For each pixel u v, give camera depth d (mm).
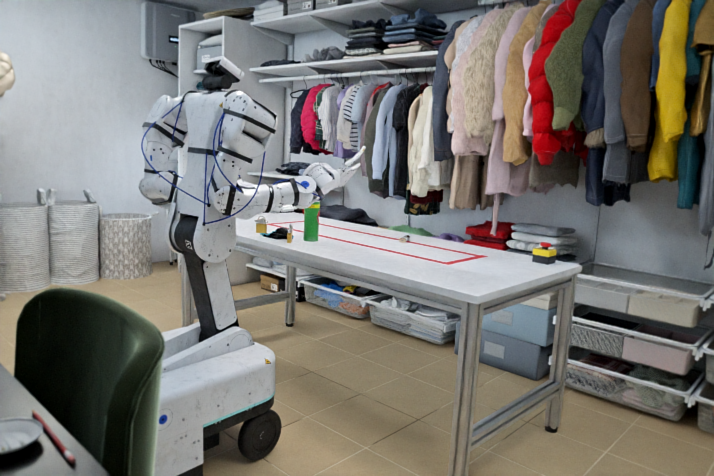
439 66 2822
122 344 897
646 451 2175
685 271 2646
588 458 2110
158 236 5036
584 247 2971
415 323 3343
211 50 4364
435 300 1800
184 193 1938
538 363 2803
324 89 3589
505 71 2551
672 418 2413
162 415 1633
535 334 2795
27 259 3914
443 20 3449
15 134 4074
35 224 3931
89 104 4432
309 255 2184
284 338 3267
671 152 2266
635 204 2777
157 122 1976
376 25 3394
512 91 2506
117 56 4538
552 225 3083
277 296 3366
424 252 2320
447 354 3137
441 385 2719
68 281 4166
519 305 2842
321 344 3200
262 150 1796
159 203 2031
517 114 2511
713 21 2021
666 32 2107
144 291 4098
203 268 1929
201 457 1764
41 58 4127
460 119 2662
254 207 1846
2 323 3258
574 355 3056
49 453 715
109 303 969
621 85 2220
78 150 4421
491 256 2303
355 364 2932
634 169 2551
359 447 2122
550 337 2795
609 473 2013
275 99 4435
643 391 2447
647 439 2271
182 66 4472
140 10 4619
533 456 2110
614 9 2284
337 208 3952
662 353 2384
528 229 2816
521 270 2056
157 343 796
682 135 2232
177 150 5053
